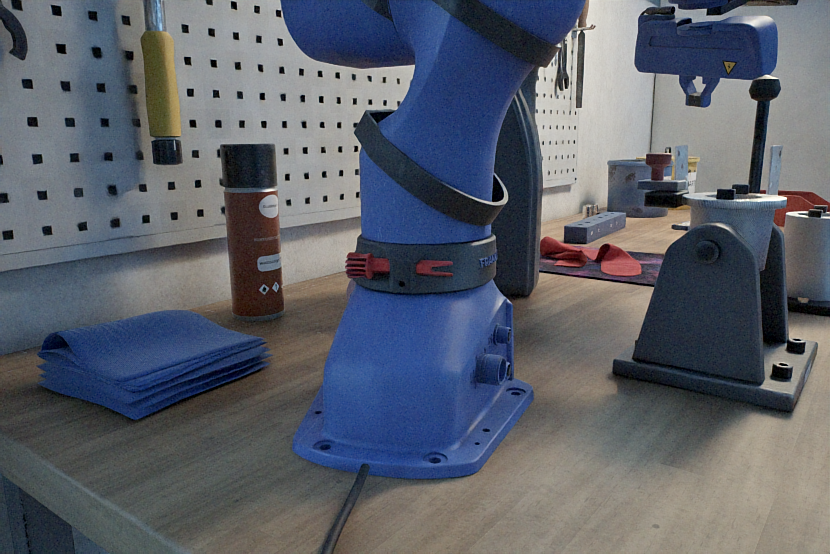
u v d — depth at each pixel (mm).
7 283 680
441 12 442
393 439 443
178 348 592
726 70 864
